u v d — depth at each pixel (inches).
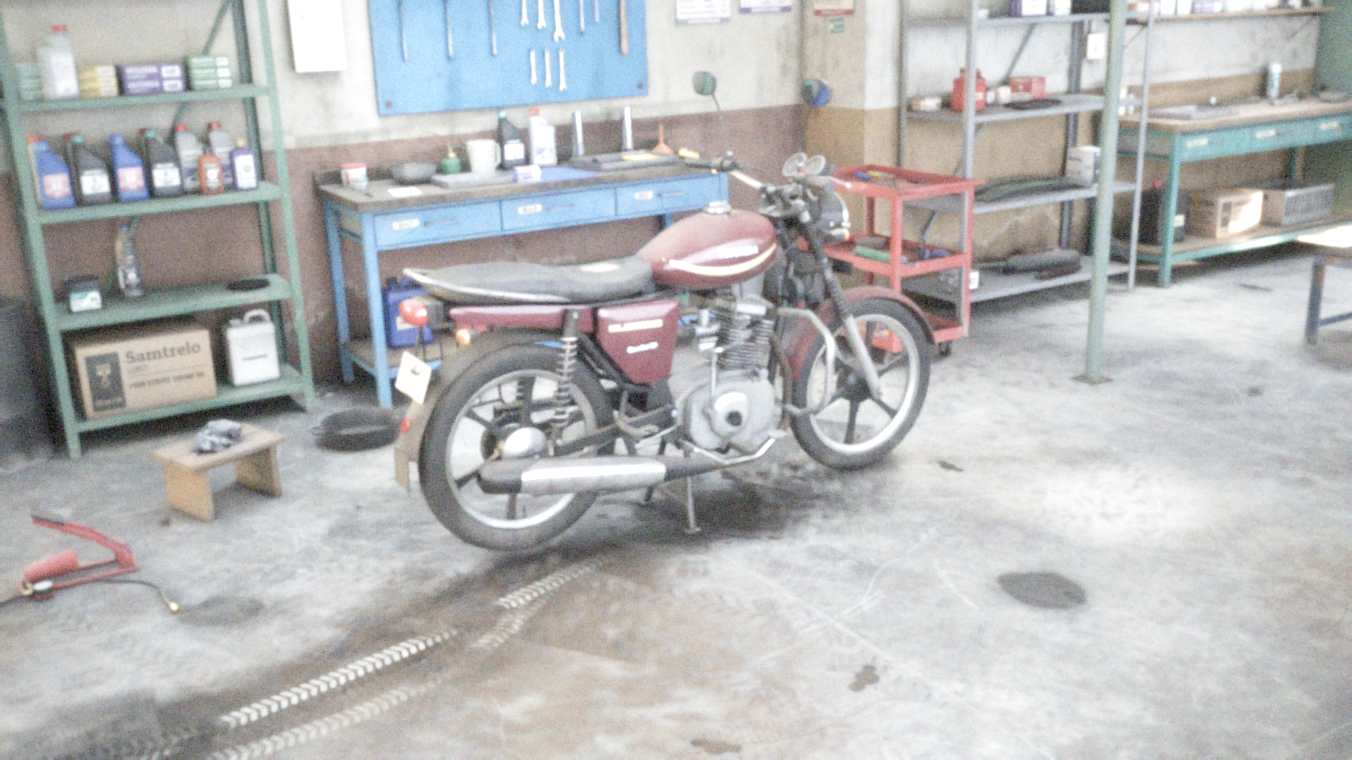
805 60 249.51
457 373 133.91
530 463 134.95
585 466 137.90
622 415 142.41
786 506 158.13
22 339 177.20
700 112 241.27
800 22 248.20
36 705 118.20
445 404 134.98
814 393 201.47
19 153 169.93
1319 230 285.26
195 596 138.98
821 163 151.91
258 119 197.92
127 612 135.79
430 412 133.25
